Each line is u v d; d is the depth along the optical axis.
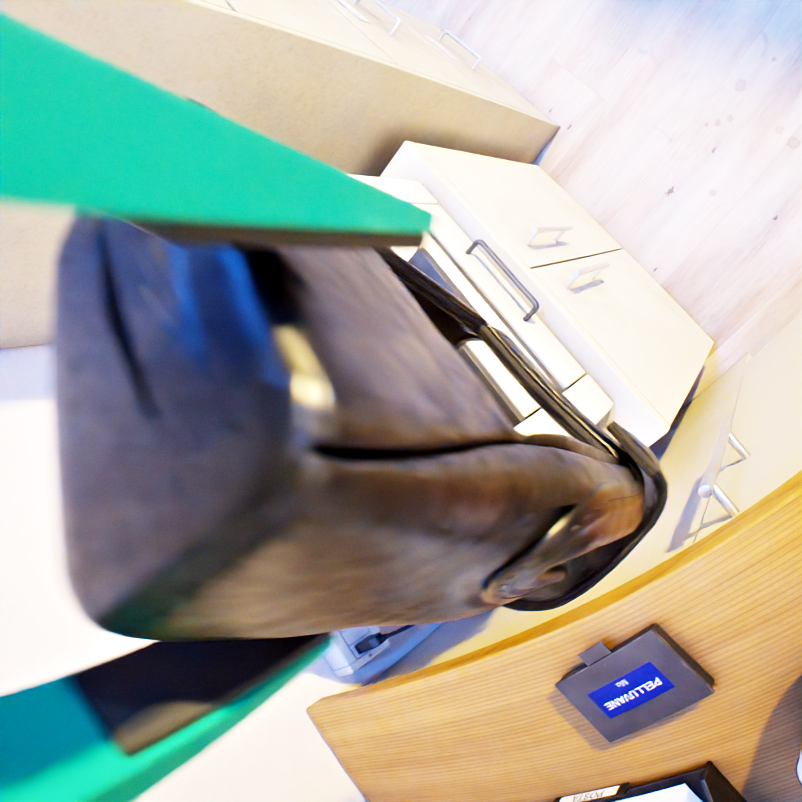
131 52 0.545
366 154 0.908
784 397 0.479
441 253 0.673
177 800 0.355
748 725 0.212
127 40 0.533
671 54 1.108
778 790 0.175
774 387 0.545
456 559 0.050
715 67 1.036
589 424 0.110
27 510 0.568
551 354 0.611
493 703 0.351
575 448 0.071
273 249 0.052
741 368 0.845
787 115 0.924
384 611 0.052
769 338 0.907
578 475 0.062
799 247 0.887
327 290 0.054
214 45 0.599
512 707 0.338
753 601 0.241
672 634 0.272
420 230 0.055
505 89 1.251
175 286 0.053
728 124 1.012
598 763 0.273
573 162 1.260
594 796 0.257
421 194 0.792
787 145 0.921
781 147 0.929
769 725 0.202
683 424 0.851
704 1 1.056
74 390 0.055
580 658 0.301
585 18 1.260
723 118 1.020
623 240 1.157
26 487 0.593
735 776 0.201
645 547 0.435
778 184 0.929
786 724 0.194
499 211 0.842
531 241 0.786
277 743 0.464
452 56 1.187
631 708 0.263
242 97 0.675
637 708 0.260
